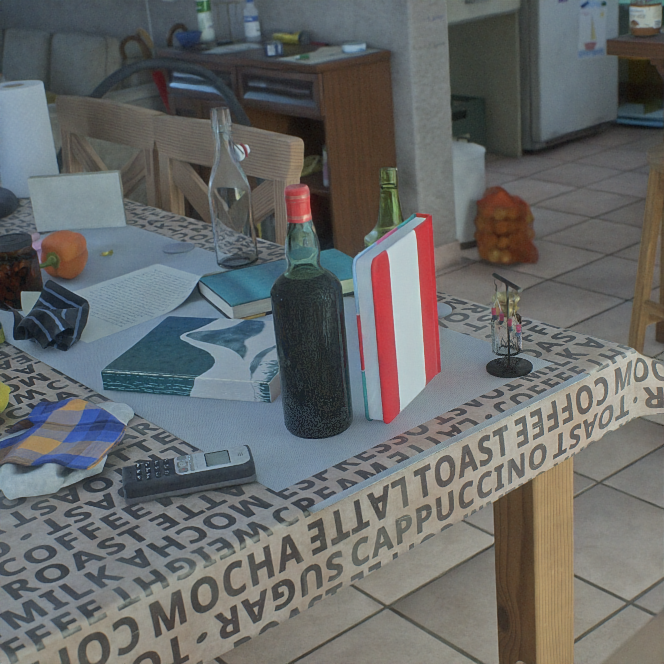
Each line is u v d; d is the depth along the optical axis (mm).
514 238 4116
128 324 1701
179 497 1208
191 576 1080
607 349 1471
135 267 1960
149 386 1453
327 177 4015
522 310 3759
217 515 1166
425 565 2432
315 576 1176
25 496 1228
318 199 4496
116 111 2598
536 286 3958
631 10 2929
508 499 1541
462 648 2165
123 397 1458
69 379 1530
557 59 5553
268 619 1150
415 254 1334
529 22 5468
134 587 1054
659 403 1493
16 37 5422
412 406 1364
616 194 4934
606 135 5973
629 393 1482
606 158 5526
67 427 1344
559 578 1579
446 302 1678
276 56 4007
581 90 5723
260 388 1398
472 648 2162
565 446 1407
